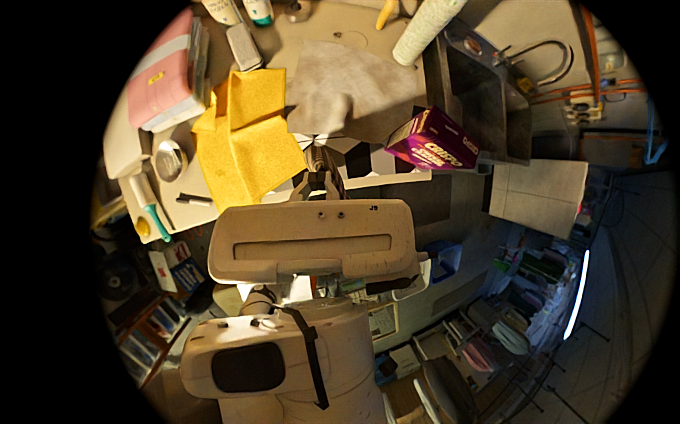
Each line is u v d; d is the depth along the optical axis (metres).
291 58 0.203
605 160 0.612
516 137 0.741
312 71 0.237
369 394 0.064
